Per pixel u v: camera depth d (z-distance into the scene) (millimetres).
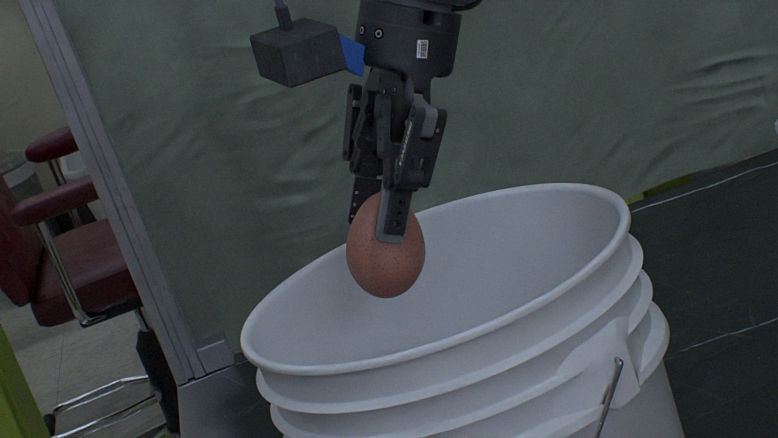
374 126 1434
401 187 1393
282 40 1365
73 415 4797
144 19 2449
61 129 4360
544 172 2555
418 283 1587
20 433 2755
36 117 6282
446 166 2550
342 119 2525
